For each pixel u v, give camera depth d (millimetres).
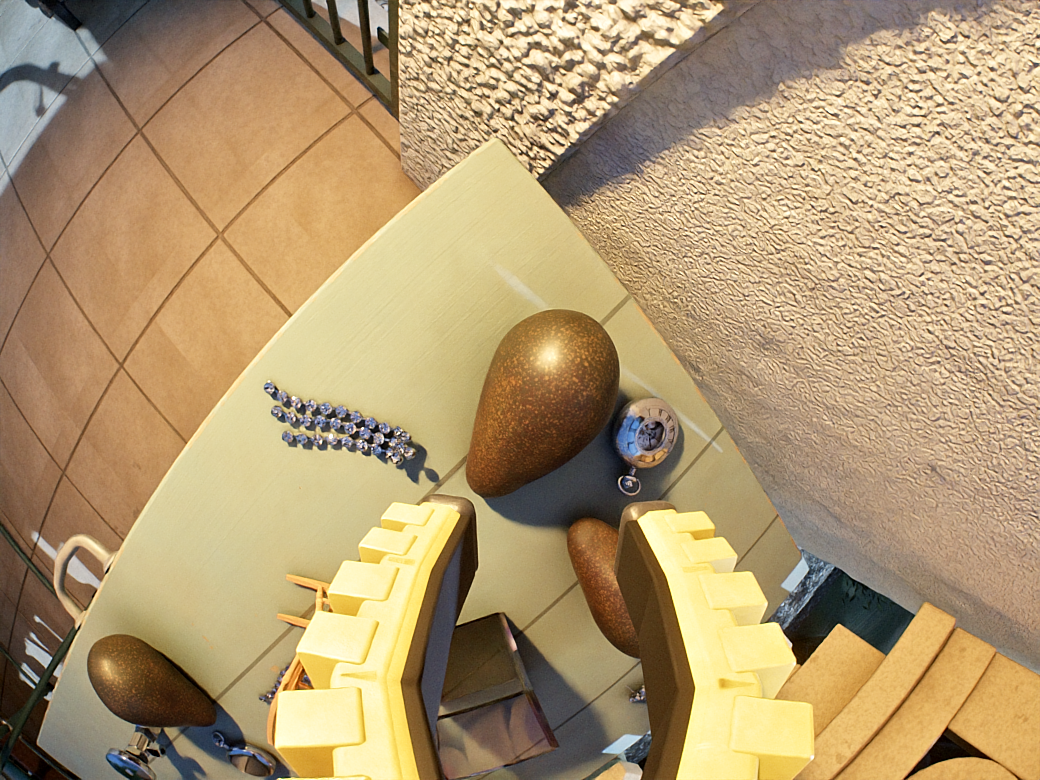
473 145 388
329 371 213
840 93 111
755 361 324
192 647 204
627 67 174
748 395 378
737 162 187
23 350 473
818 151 142
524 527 259
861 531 353
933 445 192
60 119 416
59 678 159
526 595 267
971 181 87
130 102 481
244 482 206
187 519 197
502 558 258
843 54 97
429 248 219
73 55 382
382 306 217
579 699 300
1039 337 91
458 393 235
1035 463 115
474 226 224
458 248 223
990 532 169
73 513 551
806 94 124
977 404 143
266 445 208
